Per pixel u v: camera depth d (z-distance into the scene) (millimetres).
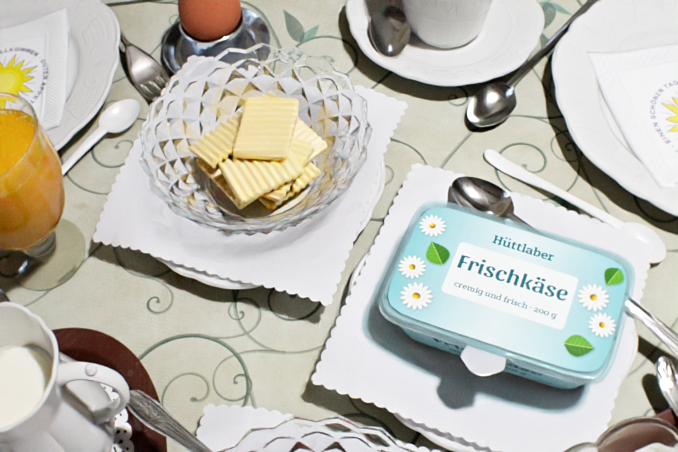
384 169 549
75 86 607
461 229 486
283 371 500
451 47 618
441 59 610
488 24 630
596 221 517
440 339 465
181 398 493
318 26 643
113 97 615
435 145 580
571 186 559
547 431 451
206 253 522
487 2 580
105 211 534
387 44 611
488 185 527
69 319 522
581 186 559
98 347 497
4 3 657
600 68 596
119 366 491
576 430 449
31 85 615
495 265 471
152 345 511
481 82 584
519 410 466
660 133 570
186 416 487
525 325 449
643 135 569
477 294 461
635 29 616
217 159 522
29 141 462
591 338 441
